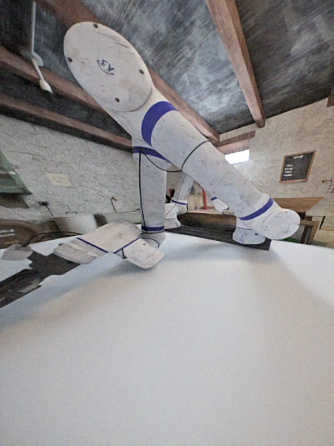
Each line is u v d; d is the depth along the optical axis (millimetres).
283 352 201
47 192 1470
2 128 1181
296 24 589
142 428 136
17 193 1178
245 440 129
